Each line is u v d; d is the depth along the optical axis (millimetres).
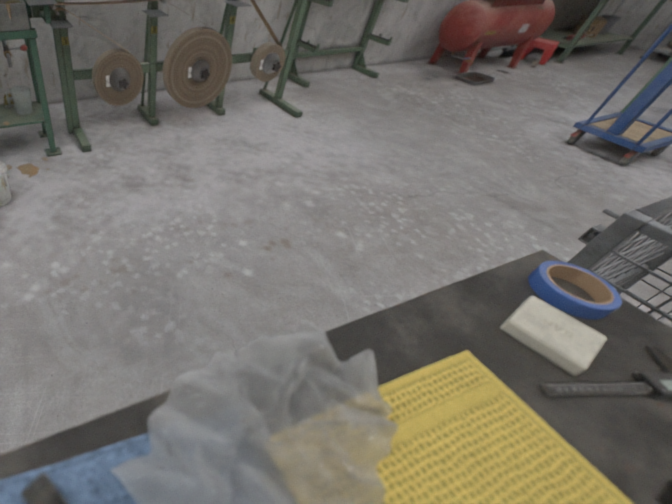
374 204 2205
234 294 1667
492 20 3625
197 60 2550
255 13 3244
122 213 2062
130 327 1522
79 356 1419
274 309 1614
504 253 1929
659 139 2596
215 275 1747
